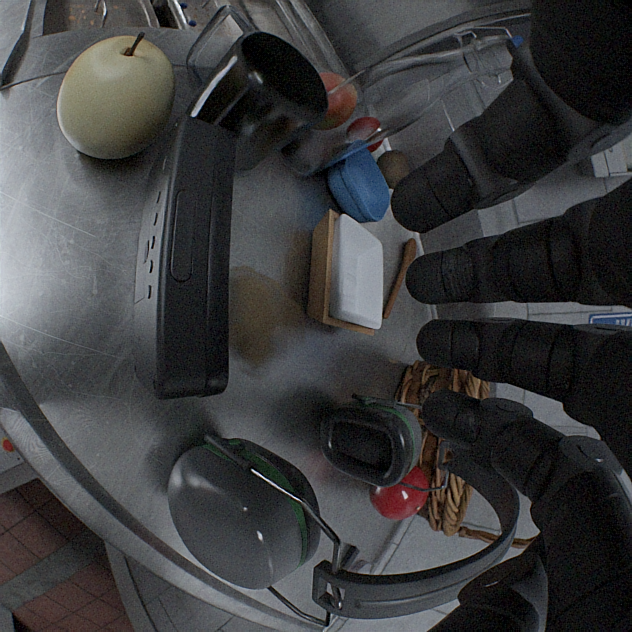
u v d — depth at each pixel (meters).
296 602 0.245
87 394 0.136
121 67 0.080
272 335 0.244
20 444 0.096
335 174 0.284
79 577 0.566
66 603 0.458
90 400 0.137
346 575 0.077
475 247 0.080
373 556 0.388
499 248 0.070
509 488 0.113
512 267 0.064
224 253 0.124
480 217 0.414
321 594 0.082
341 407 0.262
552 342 0.060
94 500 0.121
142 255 0.141
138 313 0.141
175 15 0.224
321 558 0.282
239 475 0.125
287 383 0.254
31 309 0.115
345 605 0.072
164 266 0.105
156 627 0.313
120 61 0.078
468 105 0.329
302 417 0.266
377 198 0.355
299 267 0.272
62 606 0.434
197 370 0.113
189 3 0.287
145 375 0.123
